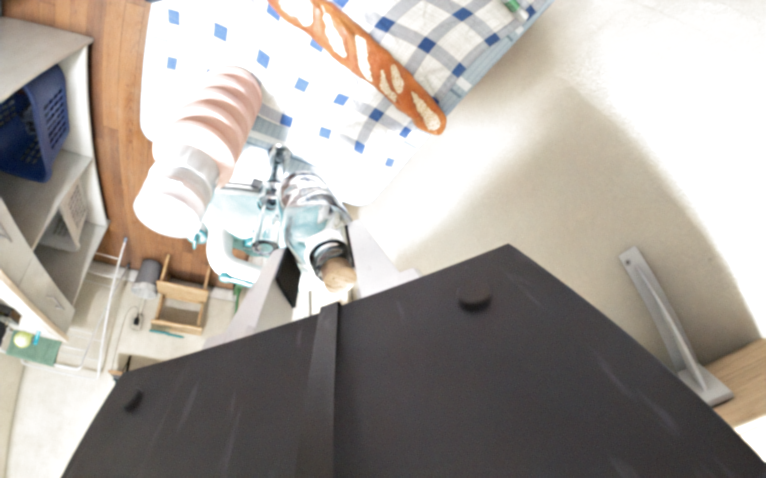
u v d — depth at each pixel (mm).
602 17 212
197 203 168
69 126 766
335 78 259
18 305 563
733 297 107
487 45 240
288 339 50
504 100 333
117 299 1649
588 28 229
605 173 211
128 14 577
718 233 122
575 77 245
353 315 51
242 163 330
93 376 1279
